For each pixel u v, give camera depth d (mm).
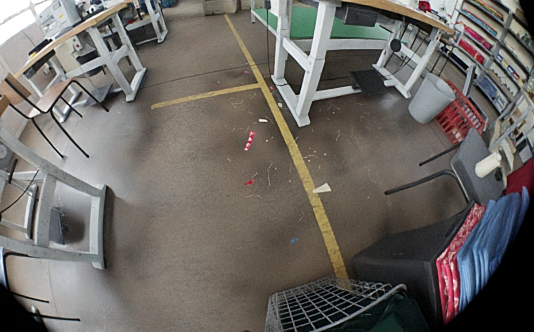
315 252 496
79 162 814
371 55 1514
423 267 119
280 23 830
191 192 716
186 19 2715
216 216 638
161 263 478
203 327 270
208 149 872
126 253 484
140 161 831
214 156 842
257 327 275
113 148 894
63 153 860
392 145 781
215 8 2601
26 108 1196
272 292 396
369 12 430
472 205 127
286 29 862
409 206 525
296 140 875
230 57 1509
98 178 746
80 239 472
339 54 1500
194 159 835
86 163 812
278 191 701
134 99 1197
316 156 801
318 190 682
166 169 798
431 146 716
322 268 441
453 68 1504
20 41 903
